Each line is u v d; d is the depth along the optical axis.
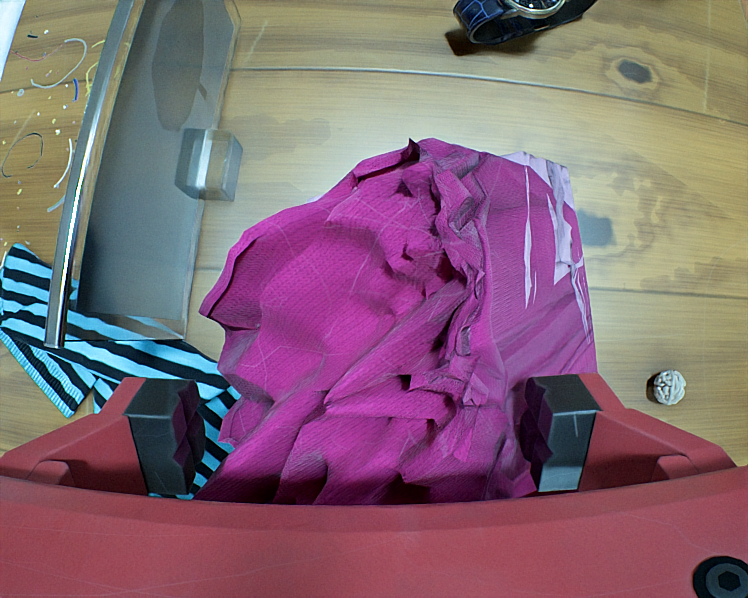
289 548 0.052
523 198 0.134
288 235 0.108
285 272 0.100
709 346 0.273
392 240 0.096
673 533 0.050
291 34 0.286
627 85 0.283
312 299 0.105
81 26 0.289
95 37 0.288
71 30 0.288
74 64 0.287
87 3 0.290
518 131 0.281
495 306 0.112
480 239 0.105
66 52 0.287
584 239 0.277
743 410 0.270
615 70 0.283
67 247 0.144
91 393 0.275
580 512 0.056
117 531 0.053
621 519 0.054
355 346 0.110
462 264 0.097
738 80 0.283
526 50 0.284
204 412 0.271
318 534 0.054
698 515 0.052
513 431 0.111
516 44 0.284
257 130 0.282
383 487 0.098
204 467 0.270
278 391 0.116
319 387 0.104
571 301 0.169
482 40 0.272
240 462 0.096
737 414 0.270
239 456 0.097
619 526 0.053
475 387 0.096
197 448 0.107
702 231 0.277
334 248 0.101
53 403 0.274
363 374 0.091
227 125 0.283
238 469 0.096
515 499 0.060
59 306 0.143
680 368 0.273
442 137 0.281
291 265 0.100
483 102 0.282
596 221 0.278
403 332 0.094
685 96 0.282
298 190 0.280
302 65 0.284
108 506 0.057
